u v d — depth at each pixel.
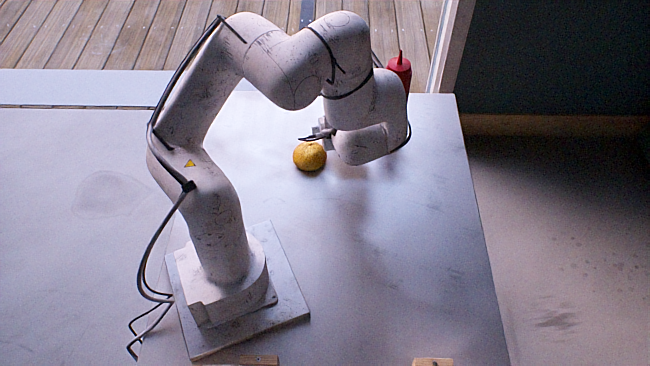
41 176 2.004
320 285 0.886
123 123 2.192
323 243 0.940
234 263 0.758
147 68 2.429
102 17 2.700
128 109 2.251
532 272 1.732
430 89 2.051
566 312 1.640
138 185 1.975
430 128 1.130
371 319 0.846
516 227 1.849
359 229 0.960
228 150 1.088
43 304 1.659
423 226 0.964
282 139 1.109
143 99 2.285
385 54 2.496
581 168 2.027
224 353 0.810
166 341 0.822
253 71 0.626
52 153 2.081
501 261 1.759
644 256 1.771
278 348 0.815
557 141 2.121
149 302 1.664
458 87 1.959
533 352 1.557
